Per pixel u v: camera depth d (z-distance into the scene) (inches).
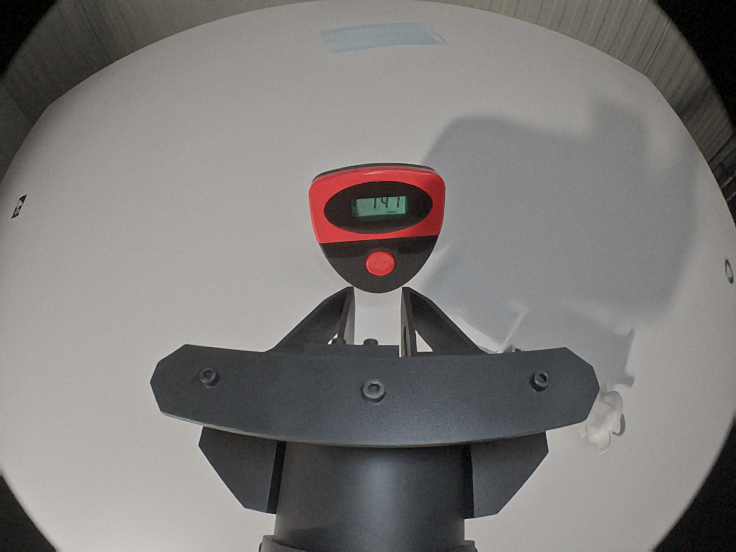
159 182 10.49
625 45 21.24
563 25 23.42
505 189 9.64
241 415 2.25
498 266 8.62
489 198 9.50
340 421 2.22
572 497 5.74
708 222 9.11
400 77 12.16
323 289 8.57
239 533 5.95
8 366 7.47
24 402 6.88
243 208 9.69
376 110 11.21
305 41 14.11
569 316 7.92
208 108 12.07
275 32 15.07
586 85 12.96
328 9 16.41
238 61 13.74
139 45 26.00
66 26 15.75
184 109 12.31
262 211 9.60
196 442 7.01
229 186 10.08
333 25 14.96
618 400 5.58
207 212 9.73
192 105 12.36
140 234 9.61
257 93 12.16
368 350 2.85
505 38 14.64
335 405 2.32
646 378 6.80
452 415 2.18
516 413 2.11
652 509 4.48
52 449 6.27
